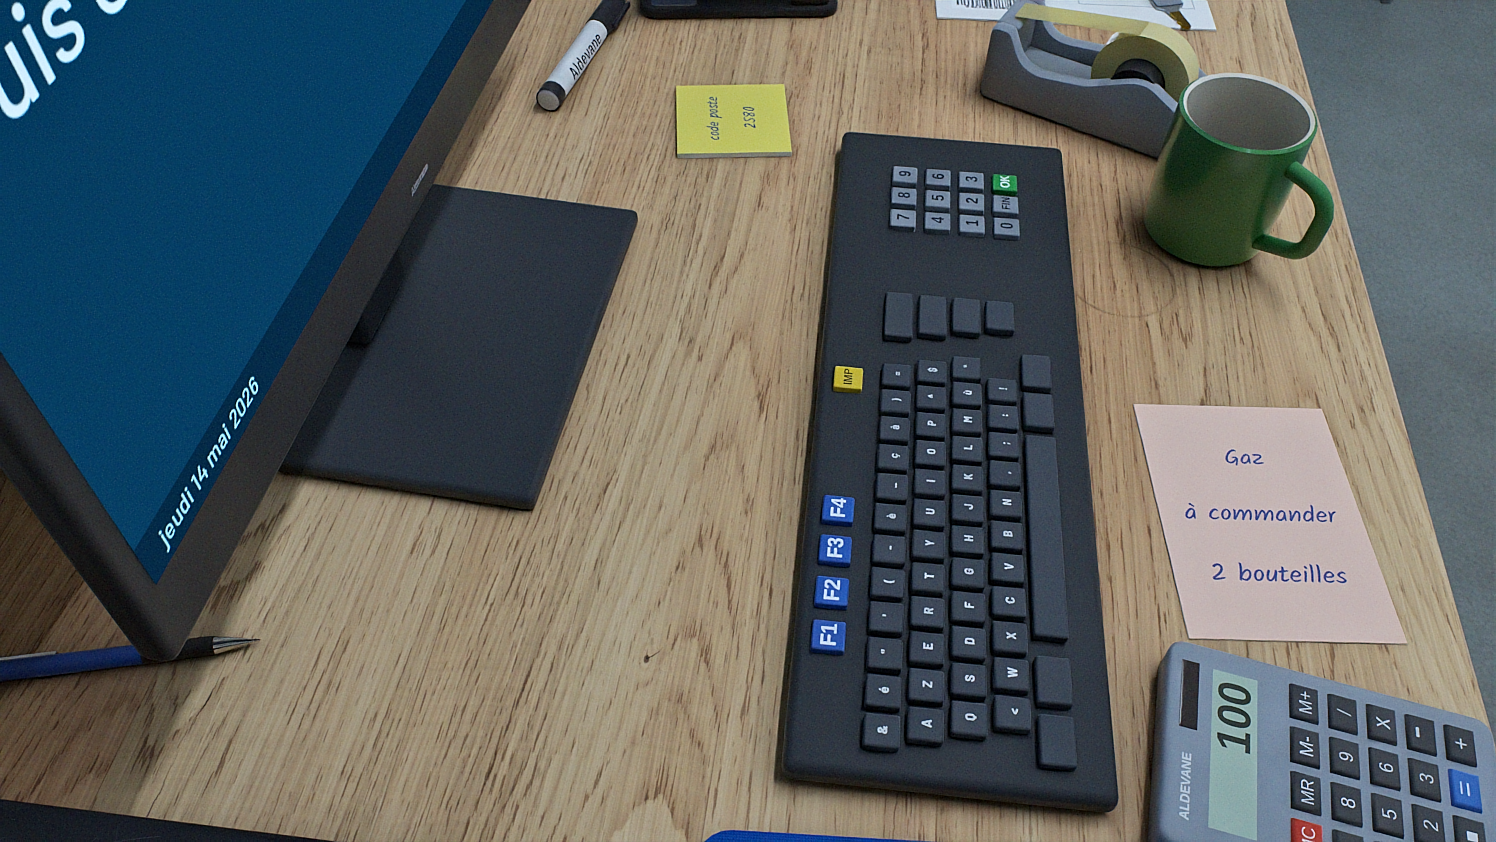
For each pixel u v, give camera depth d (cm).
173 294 42.4
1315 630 59.0
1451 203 194.9
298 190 50.0
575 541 61.7
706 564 60.9
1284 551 62.0
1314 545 62.2
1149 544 62.2
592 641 58.0
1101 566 61.3
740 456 65.3
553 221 75.4
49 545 60.9
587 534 61.9
